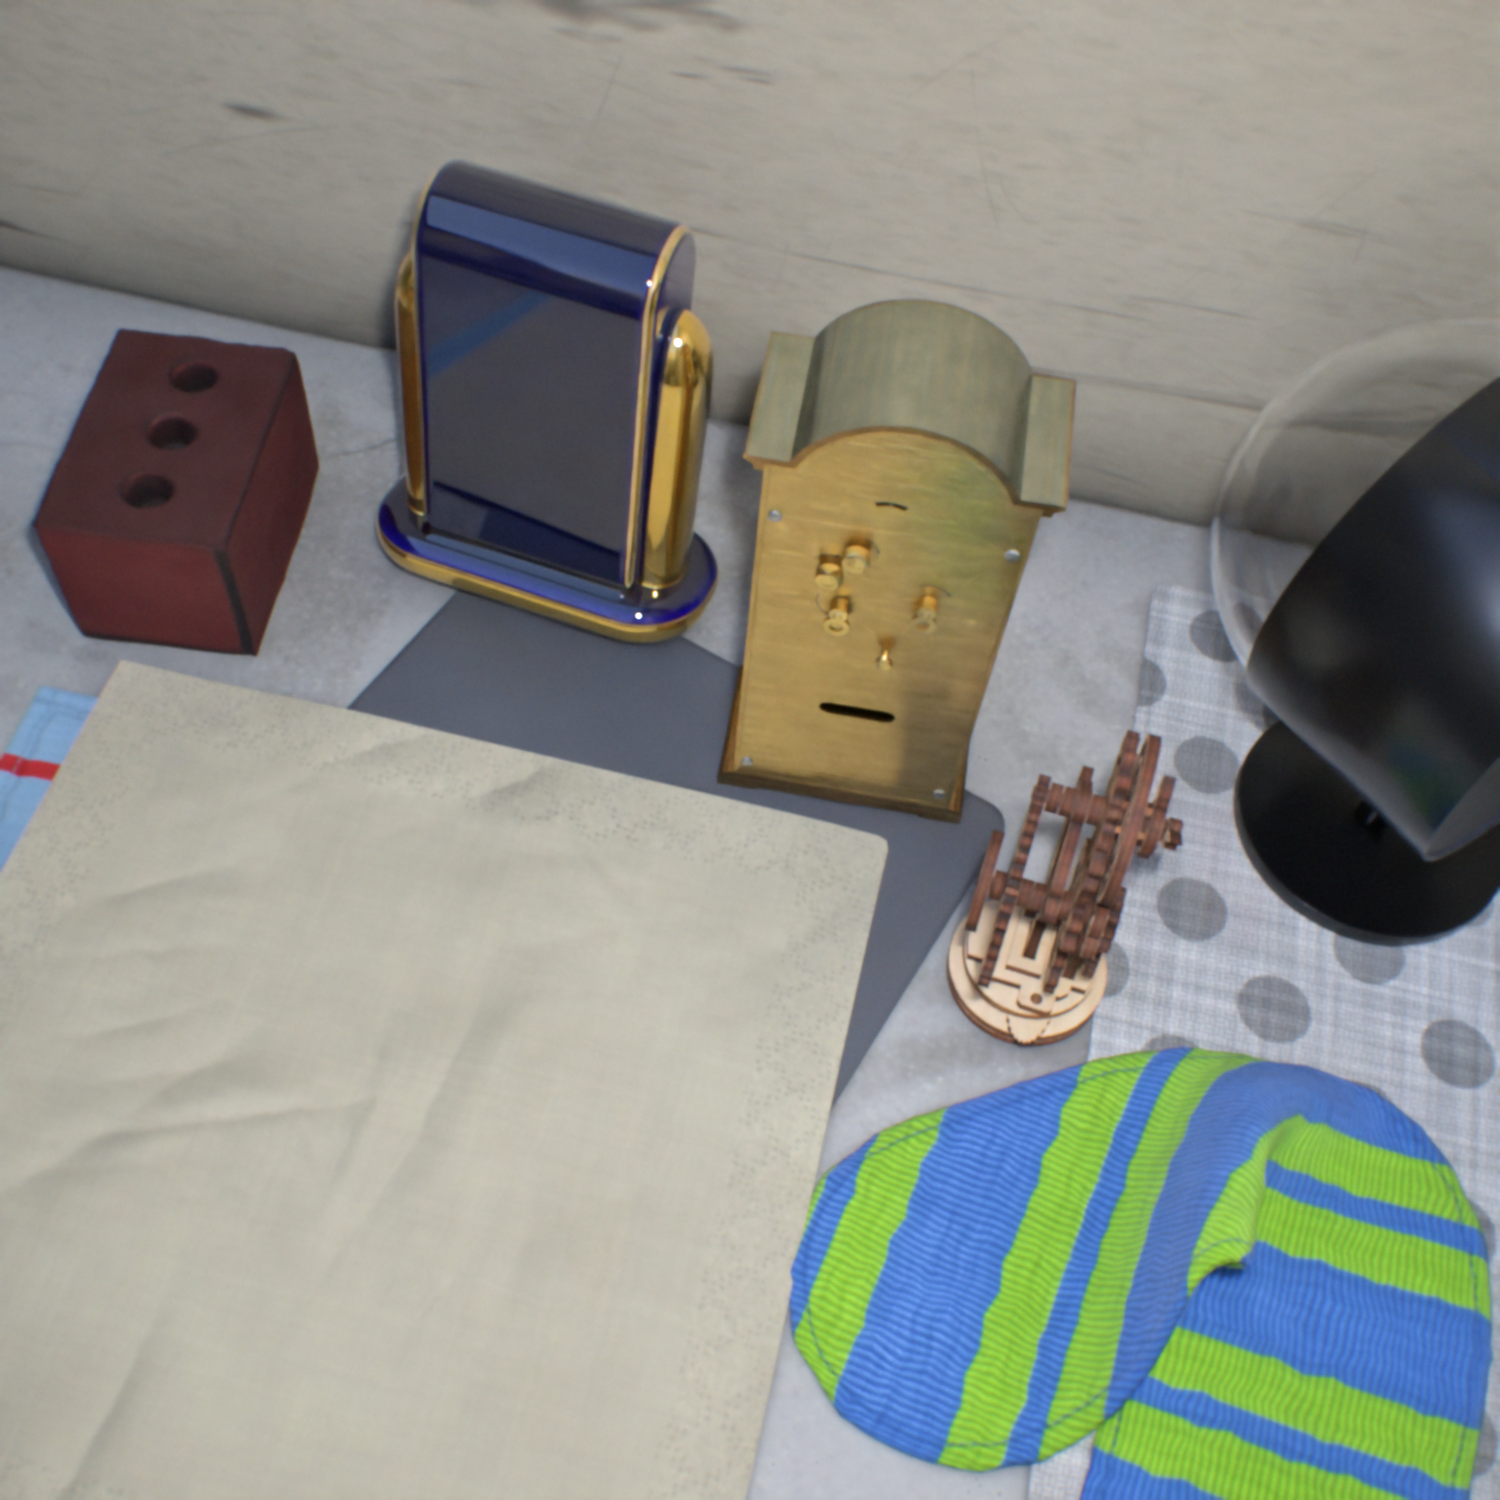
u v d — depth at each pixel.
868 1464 0.371
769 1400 0.377
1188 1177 0.383
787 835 0.454
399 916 0.432
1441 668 0.348
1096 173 0.441
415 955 0.427
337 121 0.483
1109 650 0.500
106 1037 0.409
